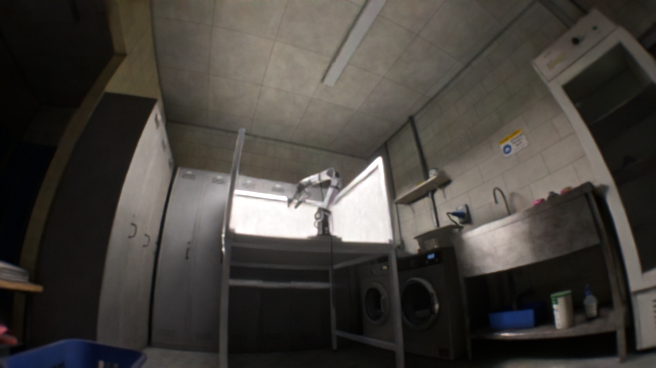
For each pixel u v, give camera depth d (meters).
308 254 1.598
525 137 1.603
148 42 1.669
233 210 2.216
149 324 1.846
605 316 0.650
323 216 1.436
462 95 2.290
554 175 1.350
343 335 1.850
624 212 0.616
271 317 2.043
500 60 1.835
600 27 0.665
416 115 2.992
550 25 1.307
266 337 1.940
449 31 1.881
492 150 1.911
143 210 1.468
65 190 0.918
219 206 2.287
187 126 2.937
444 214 2.362
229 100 2.655
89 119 1.125
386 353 1.753
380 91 2.649
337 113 2.987
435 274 1.611
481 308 1.557
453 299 1.479
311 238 1.327
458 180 2.253
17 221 1.203
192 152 2.830
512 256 1.126
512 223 1.166
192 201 2.186
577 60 0.836
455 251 1.541
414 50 2.118
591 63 0.762
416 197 2.768
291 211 2.463
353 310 2.840
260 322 1.982
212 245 2.103
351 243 1.367
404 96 2.718
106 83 1.237
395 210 3.149
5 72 1.156
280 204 2.443
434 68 2.311
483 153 2.002
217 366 1.352
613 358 0.489
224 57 2.101
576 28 0.804
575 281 1.069
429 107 2.772
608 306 0.750
